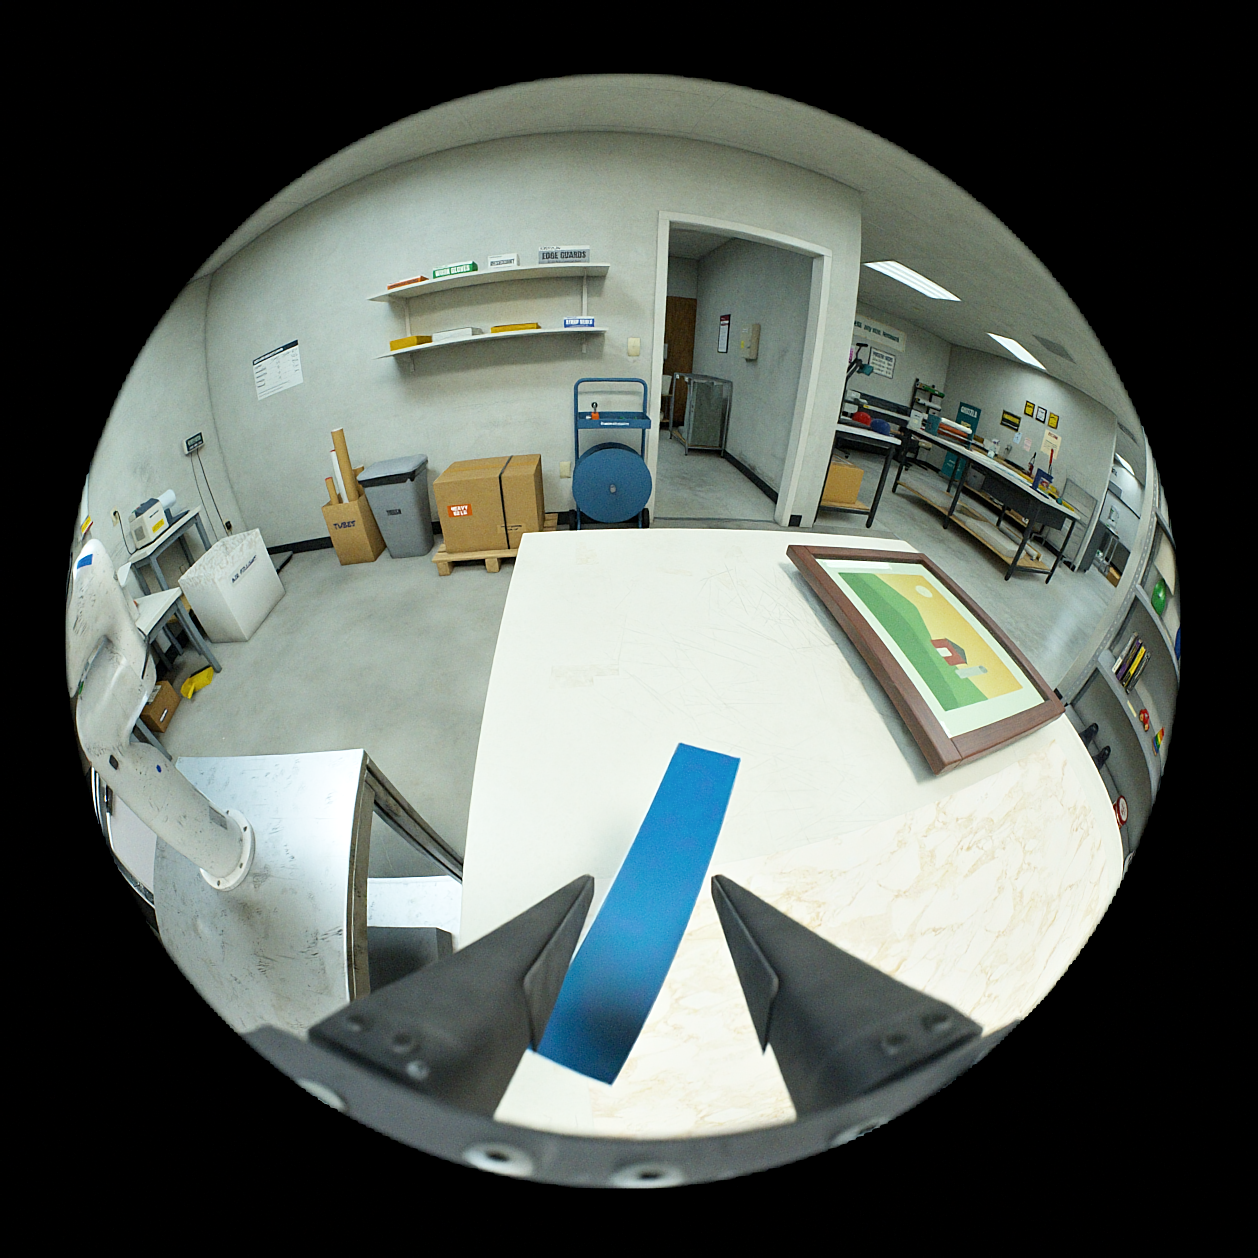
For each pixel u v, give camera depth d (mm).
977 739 350
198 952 137
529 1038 50
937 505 3342
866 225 1550
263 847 305
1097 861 184
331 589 2030
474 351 1813
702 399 3826
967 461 2726
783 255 2079
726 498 3161
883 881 291
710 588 681
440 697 1449
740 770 408
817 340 1871
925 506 3772
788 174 1070
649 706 479
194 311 735
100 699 108
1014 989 124
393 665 1568
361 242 1152
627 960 101
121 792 115
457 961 56
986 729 360
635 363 1981
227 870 249
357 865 343
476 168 988
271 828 328
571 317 1610
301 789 381
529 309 1696
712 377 3982
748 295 2858
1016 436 3681
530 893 300
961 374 4421
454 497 1903
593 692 494
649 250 1513
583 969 98
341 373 1701
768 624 608
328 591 2014
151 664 198
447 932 673
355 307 1445
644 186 1215
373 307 1482
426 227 1216
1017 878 243
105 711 113
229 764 379
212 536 1800
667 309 4371
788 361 2515
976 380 4127
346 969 230
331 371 1671
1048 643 1808
